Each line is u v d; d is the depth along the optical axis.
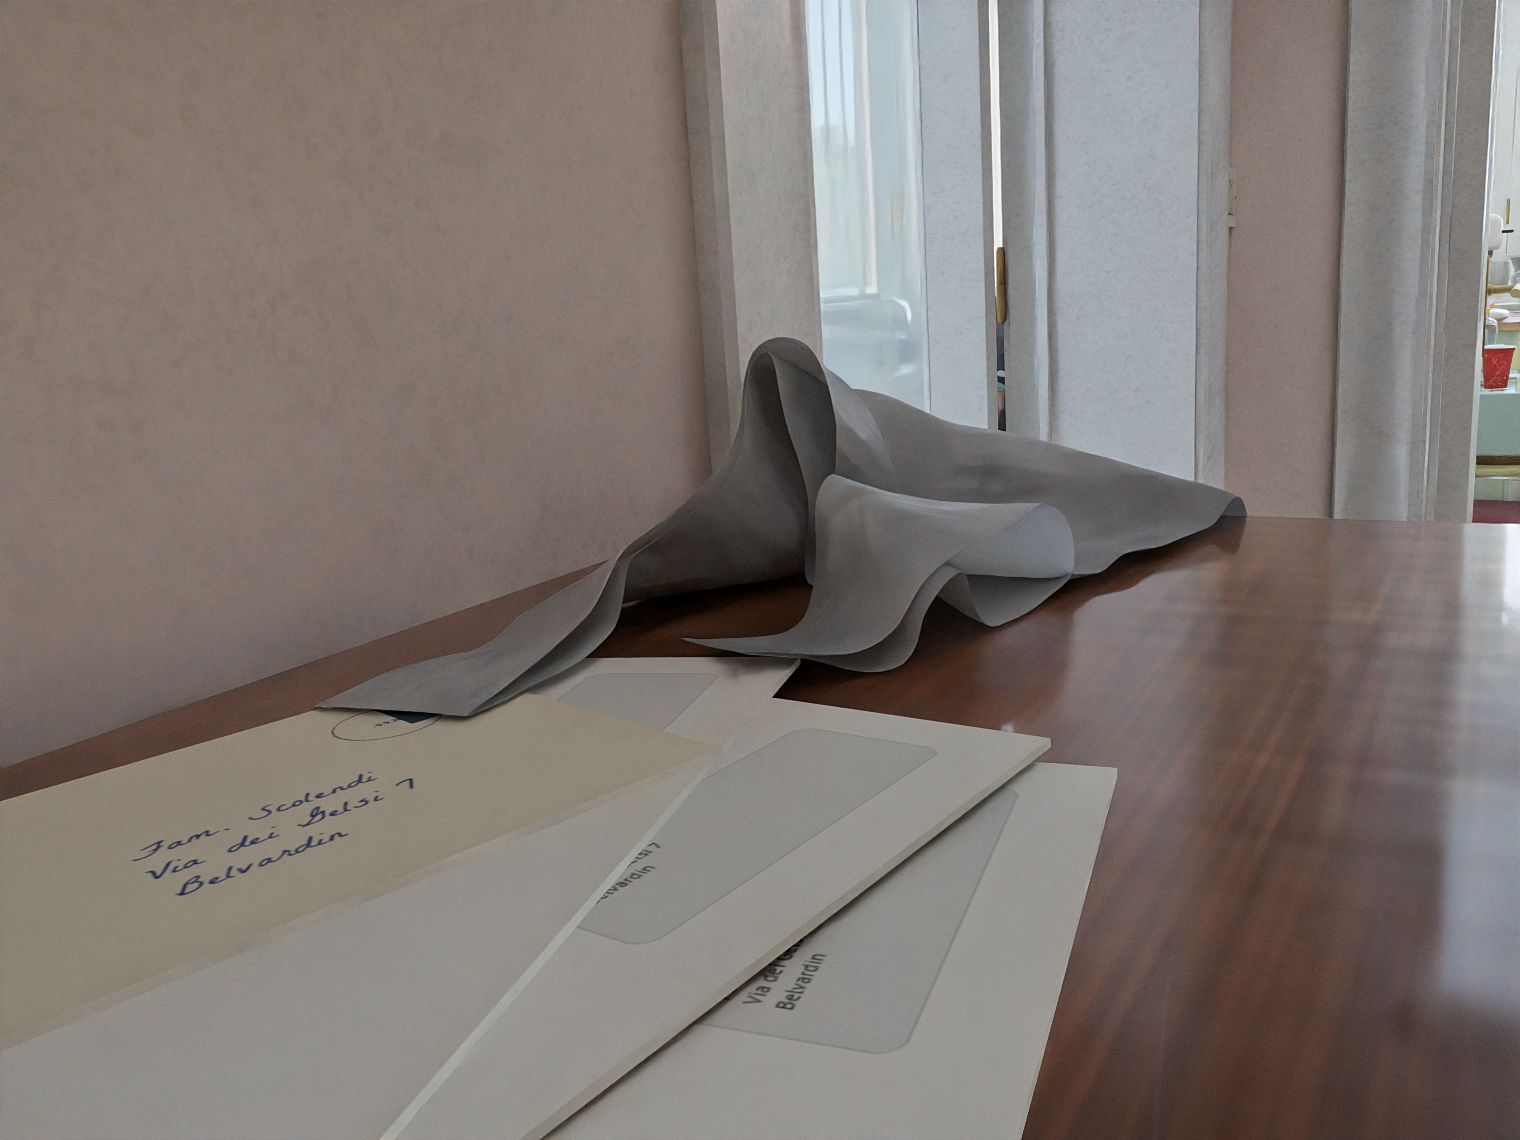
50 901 0.219
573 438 0.527
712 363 0.609
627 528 0.564
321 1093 0.158
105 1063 0.170
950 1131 0.151
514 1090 0.159
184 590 0.373
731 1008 0.180
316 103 0.405
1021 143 1.666
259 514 0.394
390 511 0.441
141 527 0.360
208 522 0.378
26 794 0.277
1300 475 1.793
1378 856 0.218
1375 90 1.632
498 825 0.235
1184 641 0.352
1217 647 0.345
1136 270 1.627
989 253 1.688
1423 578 0.404
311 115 0.403
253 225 0.387
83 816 0.260
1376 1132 0.149
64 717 0.343
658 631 0.399
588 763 0.264
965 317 1.703
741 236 0.601
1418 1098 0.155
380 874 0.218
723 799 0.248
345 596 0.426
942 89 1.652
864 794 0.244
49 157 0.331
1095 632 0.367
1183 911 0.203
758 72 0.614
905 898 0.209
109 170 0.346
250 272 0.387
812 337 0.682
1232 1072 0.162
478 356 0.475
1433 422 1.775
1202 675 0.321
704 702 0.305
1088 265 1.656
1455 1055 0.162
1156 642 0.353
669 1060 0.169
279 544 0.401
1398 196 1.648
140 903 0.215
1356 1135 0.149
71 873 0.231
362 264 0.424
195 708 0.348
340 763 0.278
